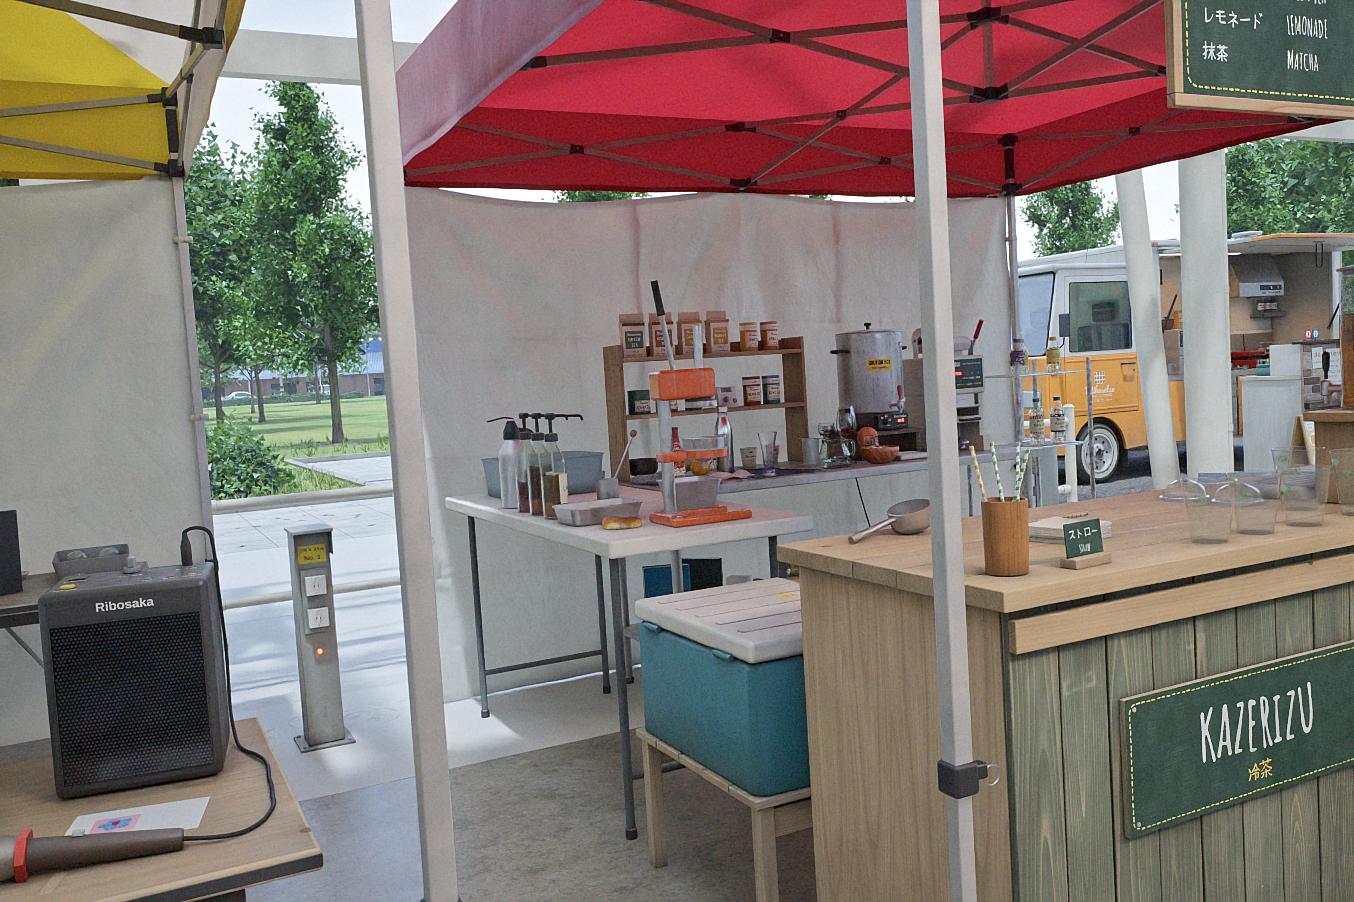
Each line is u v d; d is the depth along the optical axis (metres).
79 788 1.446
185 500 3.838
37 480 3.681
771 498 4.927
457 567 4.282
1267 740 1.907
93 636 1.441
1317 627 1.977
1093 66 4.610
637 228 4.569
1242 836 1.903
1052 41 4.528
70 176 3.659
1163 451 7.340
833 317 5.064
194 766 1.489
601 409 4.543
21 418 3.632
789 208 4.925
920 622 1.833
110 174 3.713
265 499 4.581
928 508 2.164
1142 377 7.414
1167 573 1.761
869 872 2.024
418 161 4.168
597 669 4.567
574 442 4.483
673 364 3.033
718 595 2.707
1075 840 1.730
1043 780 1.694
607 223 4.530
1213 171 6.926
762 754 2.251
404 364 1.138
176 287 3.804
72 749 1.438
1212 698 1.842
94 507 3.744
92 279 3.701
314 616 3.785
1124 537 2.005
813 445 4.522
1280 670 1.917
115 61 3.605
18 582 3.163
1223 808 1.879
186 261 3.786
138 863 1.239
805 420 4.616
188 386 3.837
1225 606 1.841
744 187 4.757
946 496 1.460
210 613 1.495
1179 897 1.839
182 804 1.409
